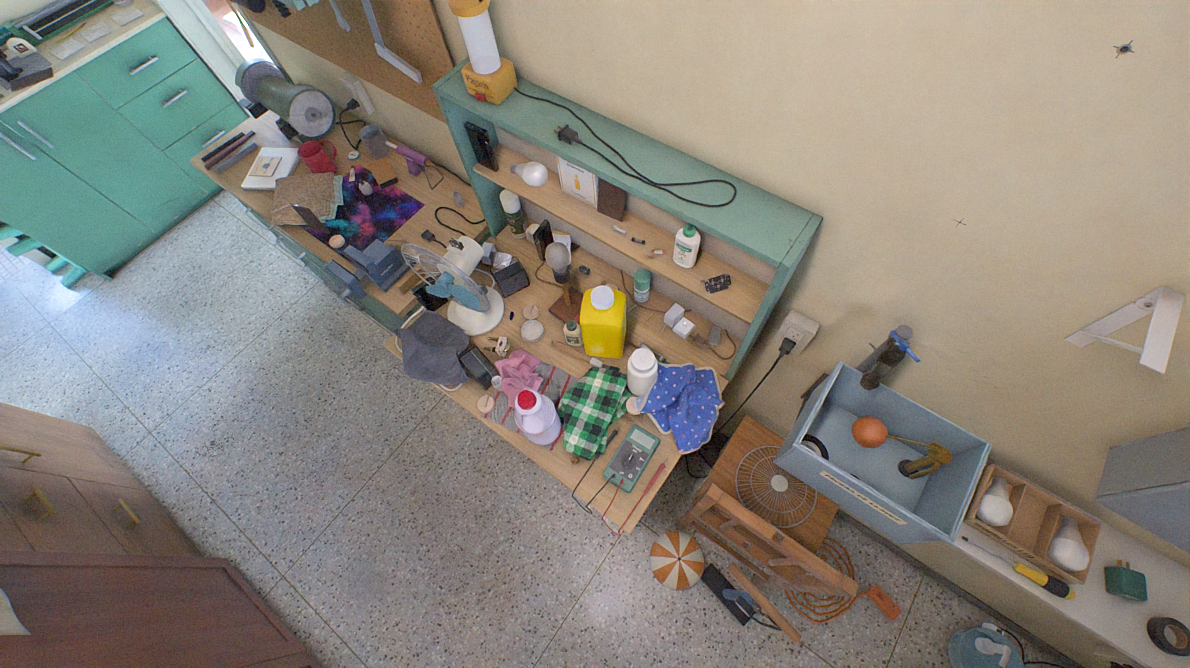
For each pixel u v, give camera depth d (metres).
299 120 1.599
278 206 1.532
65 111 2.142
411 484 2.058
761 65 0.706
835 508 1.511
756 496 1.539
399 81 1.356
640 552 1.895
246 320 2.468
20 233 2.470
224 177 1.694
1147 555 0.972
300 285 2.547
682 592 1.827
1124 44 0.468
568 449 1.179
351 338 2.389
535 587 1.860
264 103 1.663
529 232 1.442
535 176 1.176
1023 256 0.685
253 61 1.635
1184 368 0.668
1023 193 0.623
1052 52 0.504
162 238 2.741
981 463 0.926
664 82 0.834
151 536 1.780
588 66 0.913
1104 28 0.469
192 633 1.440
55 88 2.082
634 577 1.858
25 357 2.438
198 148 2.622
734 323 1.275
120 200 2.463
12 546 1.316
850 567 1.835
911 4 0.545
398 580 1.896
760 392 1.513
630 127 0.968
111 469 1.982
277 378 2.313
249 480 2.102
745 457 1.591
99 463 1.959
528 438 1.201
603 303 1.097
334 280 2.043
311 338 2.401
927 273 0.805
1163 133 0.500
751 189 0.880
